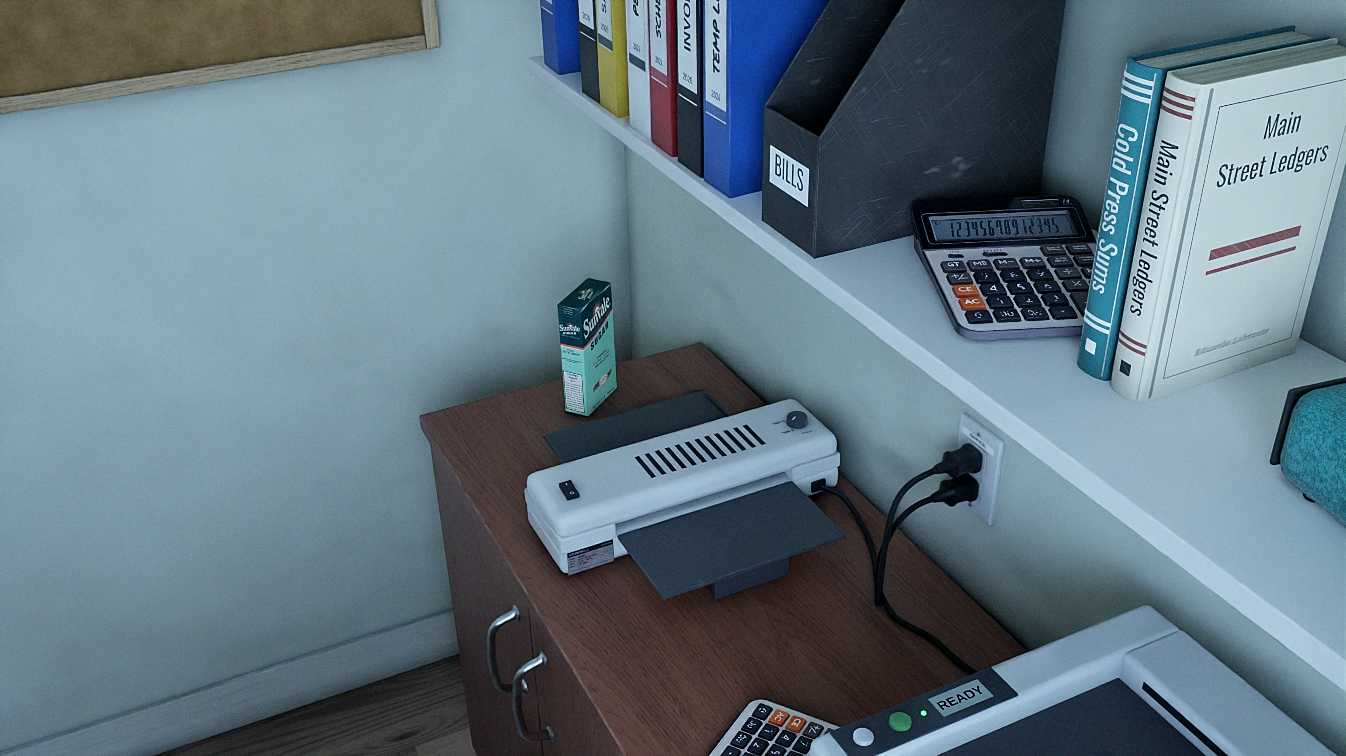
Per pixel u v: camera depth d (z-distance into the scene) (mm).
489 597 1765
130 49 1725
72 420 1940
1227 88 808
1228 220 867
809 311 1706
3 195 1751
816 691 1369
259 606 2244
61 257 1823
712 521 1558
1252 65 839
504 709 1864
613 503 1524
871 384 1606
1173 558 795
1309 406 792
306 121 1891
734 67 1185
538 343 2253
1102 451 868
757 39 1184
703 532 1540
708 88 1230
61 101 1709
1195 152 821
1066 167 1190
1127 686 1092
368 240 2021
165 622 2174
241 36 1782
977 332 990
